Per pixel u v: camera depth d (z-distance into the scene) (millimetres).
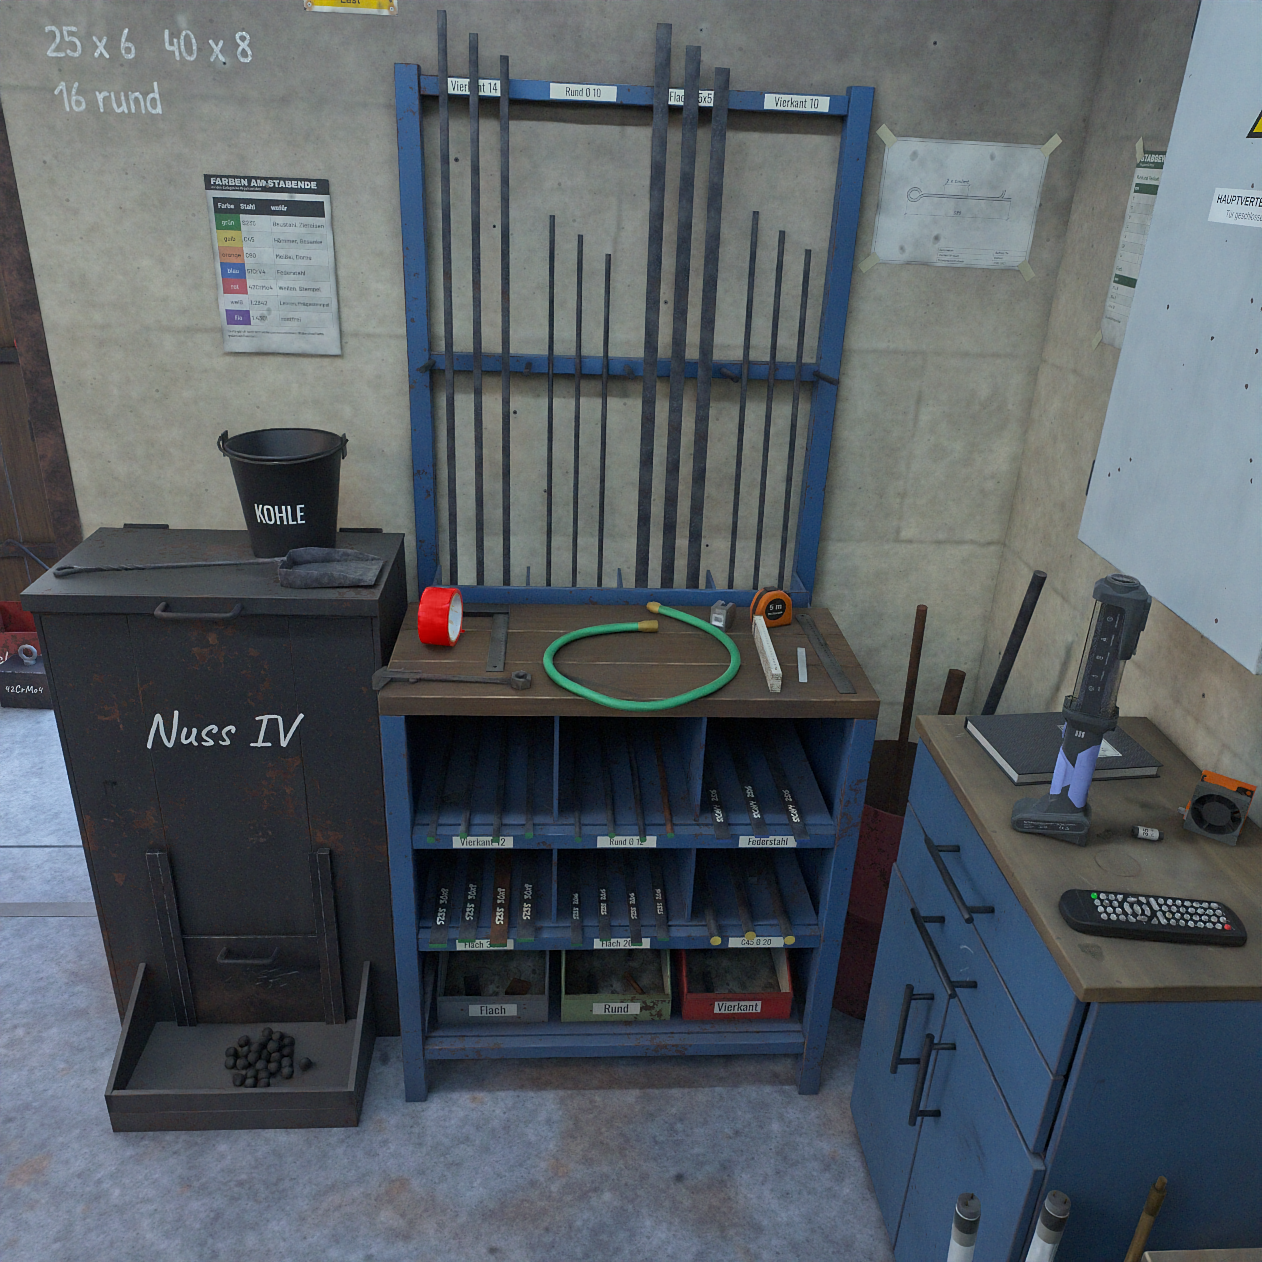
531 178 1842
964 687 2328
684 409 2030
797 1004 2287
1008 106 1839
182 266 1868
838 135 1843
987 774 1468
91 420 1972
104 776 1862
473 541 2117
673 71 1785
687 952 2212
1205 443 1202
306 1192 1833
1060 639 1938
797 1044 2014
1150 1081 1161
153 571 1801
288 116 1779
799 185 1873
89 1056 2080
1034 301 1983
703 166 1851
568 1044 1983
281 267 1874
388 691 1657
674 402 1933
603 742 2026
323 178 1822
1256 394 1115
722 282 1935
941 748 1528
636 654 1814
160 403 1966
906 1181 1647
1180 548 1248
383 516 2084
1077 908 1186
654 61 1777
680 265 1853
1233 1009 1122
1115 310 1757
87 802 1883
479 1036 1992
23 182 1797
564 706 1670
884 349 2004
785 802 1875
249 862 1957
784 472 2095
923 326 1991
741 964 2186
